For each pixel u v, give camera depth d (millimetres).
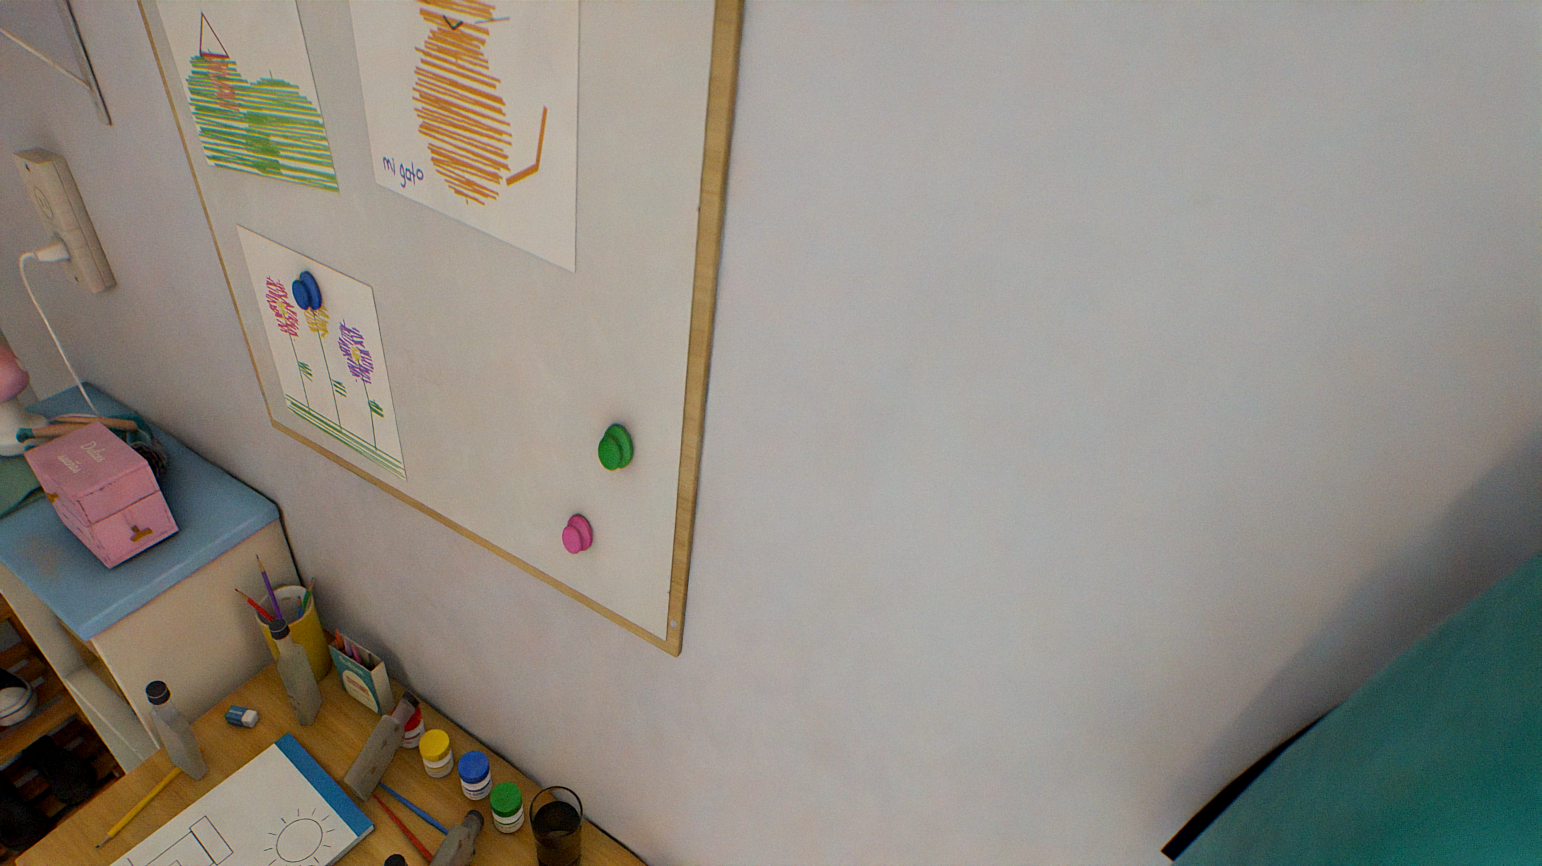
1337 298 266
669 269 413
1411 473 278
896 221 341
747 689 573
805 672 526
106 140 743
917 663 462
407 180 500
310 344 681
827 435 419
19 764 1578
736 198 381
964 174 316
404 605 874
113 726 1204
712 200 378
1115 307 307
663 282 419
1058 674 407
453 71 432
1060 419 341
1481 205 235
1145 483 334
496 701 855
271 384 769
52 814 1508
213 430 955
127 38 633
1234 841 305
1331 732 270
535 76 401
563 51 384
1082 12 268
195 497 946
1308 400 285
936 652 449
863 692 502
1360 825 231
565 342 488
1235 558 327
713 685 597
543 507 594
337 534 886
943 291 344
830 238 363
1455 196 238
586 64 381
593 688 711
